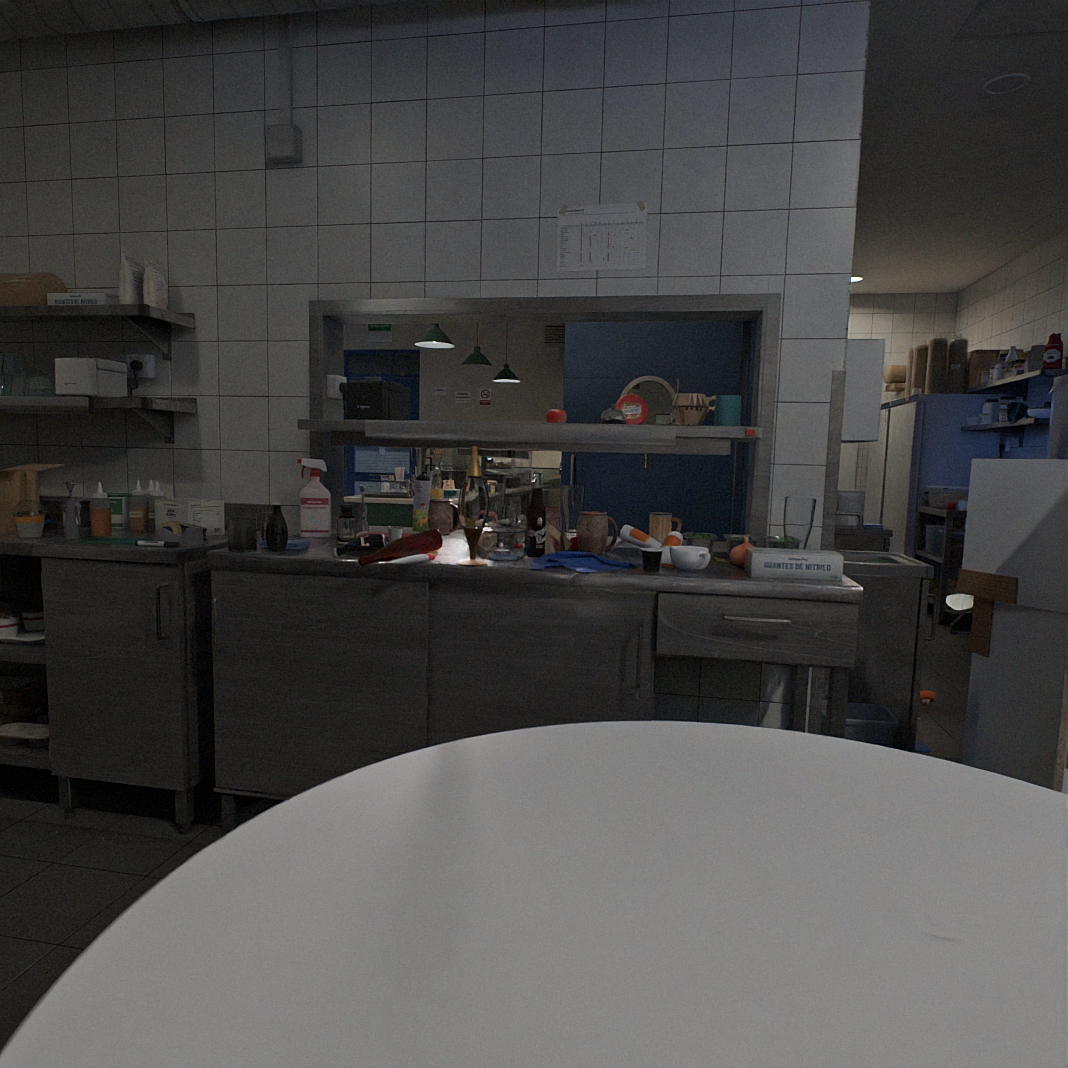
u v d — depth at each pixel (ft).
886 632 8.524
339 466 9.162
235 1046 1.726
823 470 7.732
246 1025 1.791
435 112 8.108
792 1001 1.919
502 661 6.654
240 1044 1.733
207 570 7.536
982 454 20.194
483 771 3.282
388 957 2.048
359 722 6.901
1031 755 5.951
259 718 7.095
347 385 8.048
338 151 8.354
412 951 2.075
